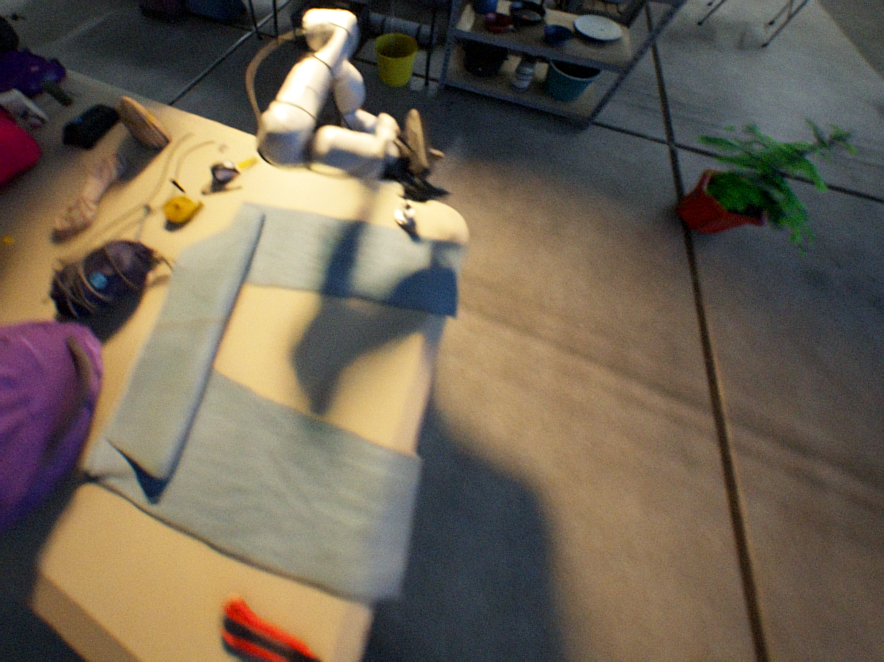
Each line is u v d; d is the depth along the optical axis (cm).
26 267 66.3
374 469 48.2
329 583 41.8
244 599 41.2
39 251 68.3
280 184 78.8
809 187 164.1
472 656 80.1
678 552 90.5
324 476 47.8
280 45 234.7
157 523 45.1
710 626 83.0
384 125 55.2
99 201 75.6
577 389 112.8
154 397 52.8
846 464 101.7
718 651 80.8
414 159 53.1
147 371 54.9
